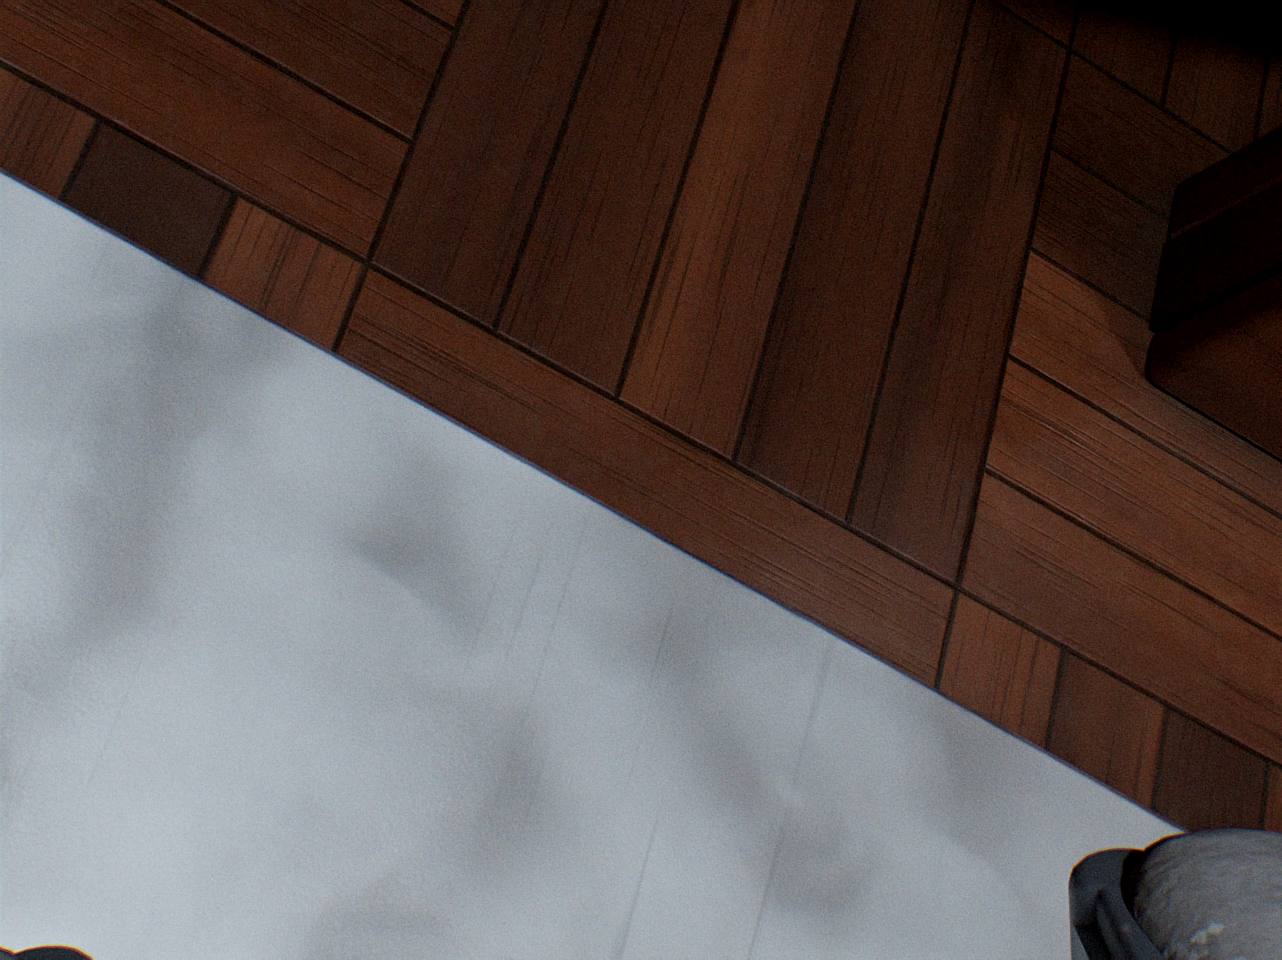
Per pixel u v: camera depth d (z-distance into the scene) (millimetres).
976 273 532
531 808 414
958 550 502
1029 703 497
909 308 519
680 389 483
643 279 488
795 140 520
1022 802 464
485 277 470
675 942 419
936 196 534
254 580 405
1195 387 541
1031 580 508
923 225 529
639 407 476
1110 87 573
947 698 465
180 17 458
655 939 417
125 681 388
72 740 381
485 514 430
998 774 464
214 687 395
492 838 409
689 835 427
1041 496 518
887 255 521
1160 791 505
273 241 450
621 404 475
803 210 514
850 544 489
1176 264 554
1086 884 110
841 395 502
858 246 518
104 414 403
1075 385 534
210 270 442
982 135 548
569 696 426
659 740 431
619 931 414
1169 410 545
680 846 426
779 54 527
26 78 438
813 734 447
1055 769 471
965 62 553
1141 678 513
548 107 492
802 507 487
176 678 393
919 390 512
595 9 507
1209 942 103
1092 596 515
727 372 490
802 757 444
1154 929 105
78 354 404
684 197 500
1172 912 105
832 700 452
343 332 451
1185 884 107
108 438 402
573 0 505
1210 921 104
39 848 373
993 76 556
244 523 408
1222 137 586
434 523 425
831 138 525
